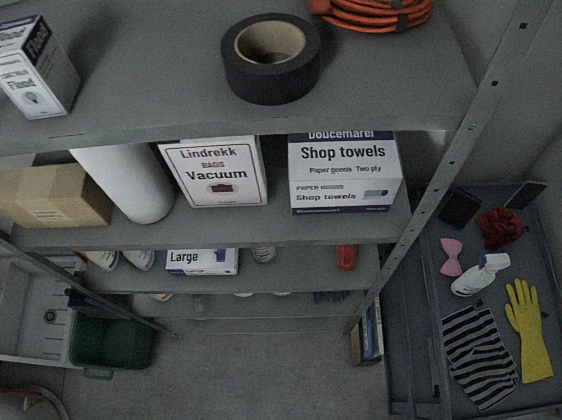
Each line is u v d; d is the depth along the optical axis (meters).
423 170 1.202
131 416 1.728
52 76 0.408
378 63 0.453
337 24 0.474
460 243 1.082
